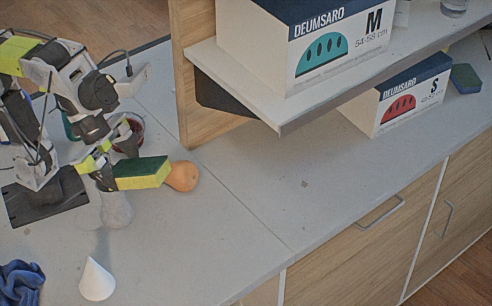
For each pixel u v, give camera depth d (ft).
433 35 4.479
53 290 4.040
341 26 3.856
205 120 4.887
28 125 4.130
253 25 3.863
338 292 5.504
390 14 4.096
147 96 5.448
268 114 3.840
